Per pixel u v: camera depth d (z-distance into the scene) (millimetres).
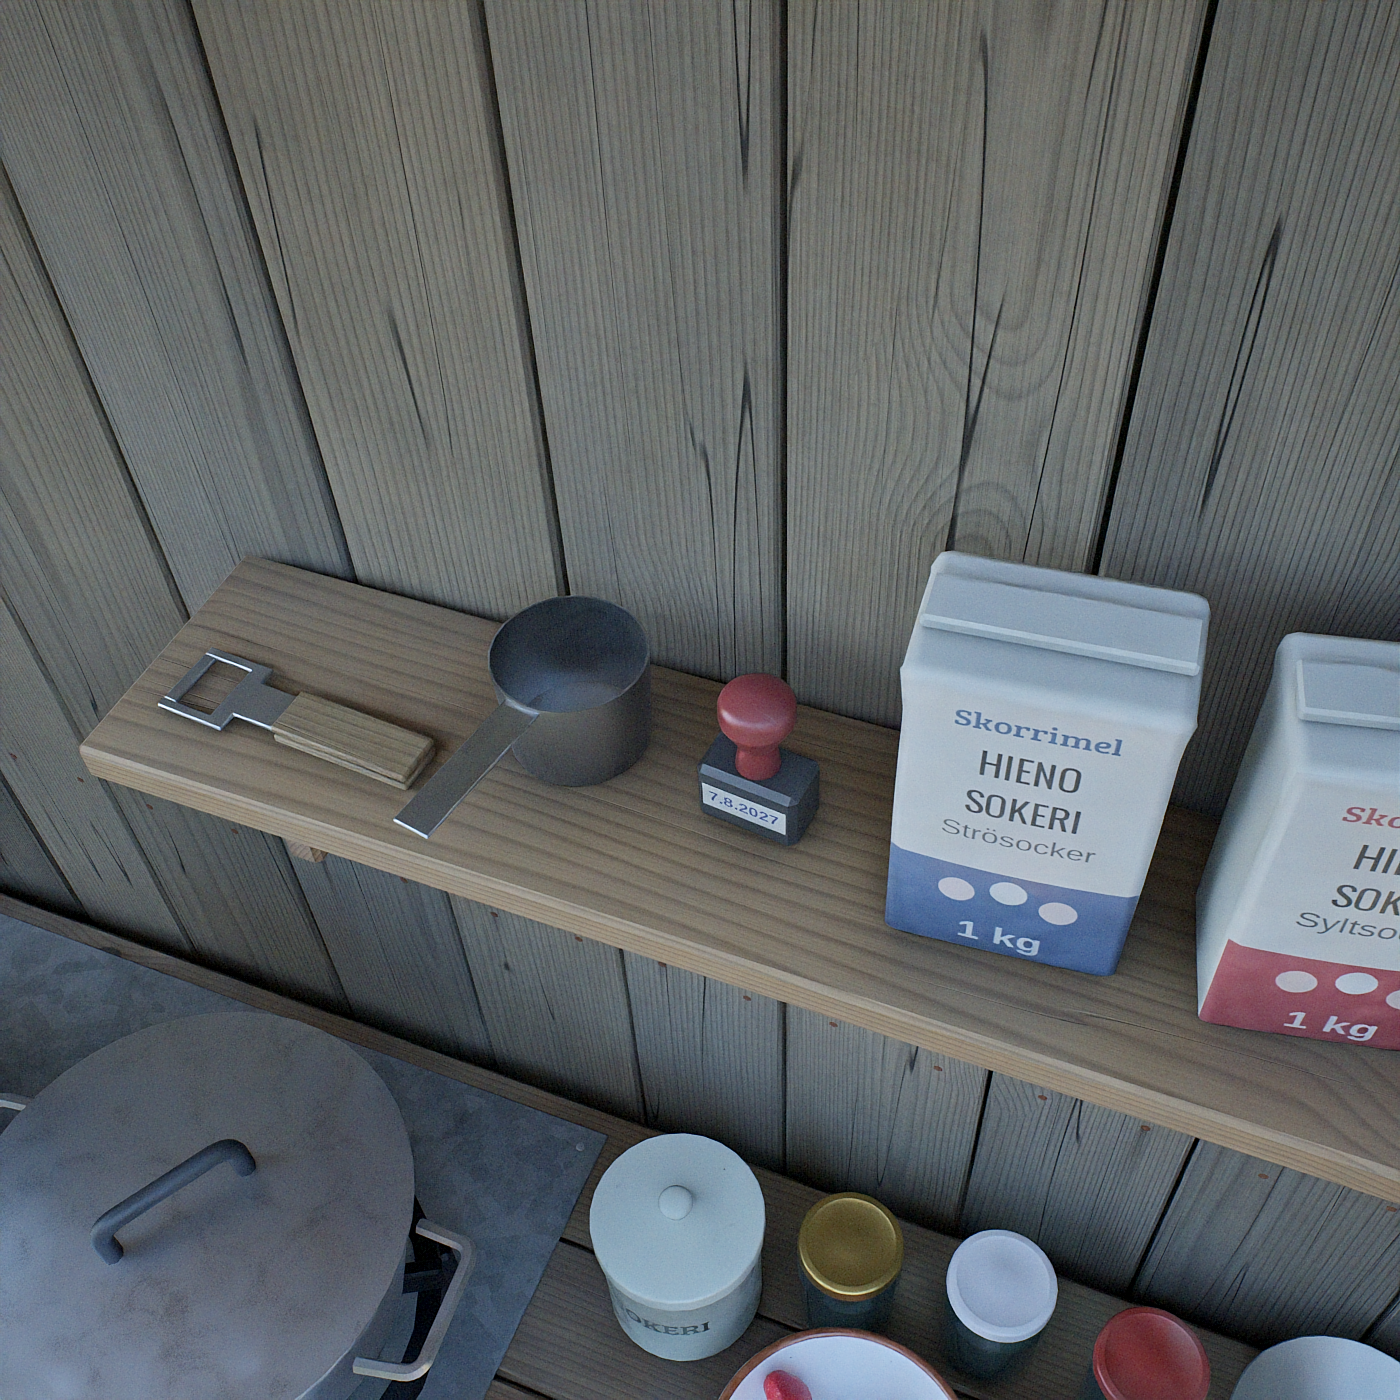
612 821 687
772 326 590
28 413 816
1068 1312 1026
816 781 661
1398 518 546
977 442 592
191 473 800
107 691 1007
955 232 531
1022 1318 930
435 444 711
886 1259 957
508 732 650
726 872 666
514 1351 1022
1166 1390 899
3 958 1242
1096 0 458
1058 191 506
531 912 672
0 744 1130
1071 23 465
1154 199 495
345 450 739
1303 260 491
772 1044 1009
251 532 817
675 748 714
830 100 513
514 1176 1102
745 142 537
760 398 617
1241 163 476
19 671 1034
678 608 730
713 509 673
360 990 1205
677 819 686
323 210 634
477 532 746
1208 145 476
